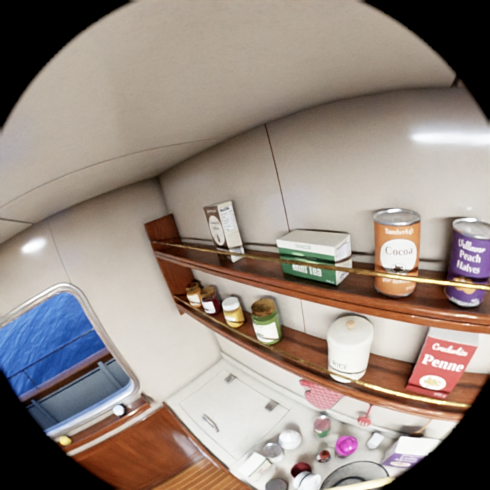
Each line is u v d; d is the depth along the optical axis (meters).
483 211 0.196
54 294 0.629
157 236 0.923
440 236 0.281
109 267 0.817
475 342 0.192
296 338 0.637
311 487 0.262
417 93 0.205
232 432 0.773
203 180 0.703
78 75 0.077
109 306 0.819
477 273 0.170
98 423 0.684
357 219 0.400
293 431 0.658
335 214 0.432
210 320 0.840
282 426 0.758
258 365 1.008
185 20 0.070
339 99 0.307
